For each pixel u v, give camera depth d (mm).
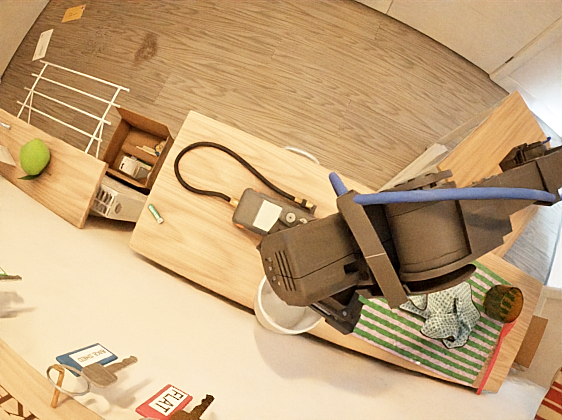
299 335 667
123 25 1582
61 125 1536
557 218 1501
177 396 199
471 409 493
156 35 1574
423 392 540
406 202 210
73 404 151
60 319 263
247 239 655
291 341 595
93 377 162
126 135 1516
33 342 200
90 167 646
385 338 636
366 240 227
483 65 1516
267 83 1548
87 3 1603
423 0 1319
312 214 632
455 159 768
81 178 644
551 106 1397
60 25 1592
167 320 422
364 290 253
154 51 1564
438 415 422
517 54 1249
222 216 659
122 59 1563
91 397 184
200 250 654
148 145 1521
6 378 129
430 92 1550
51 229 519
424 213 204
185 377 291
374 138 1529
